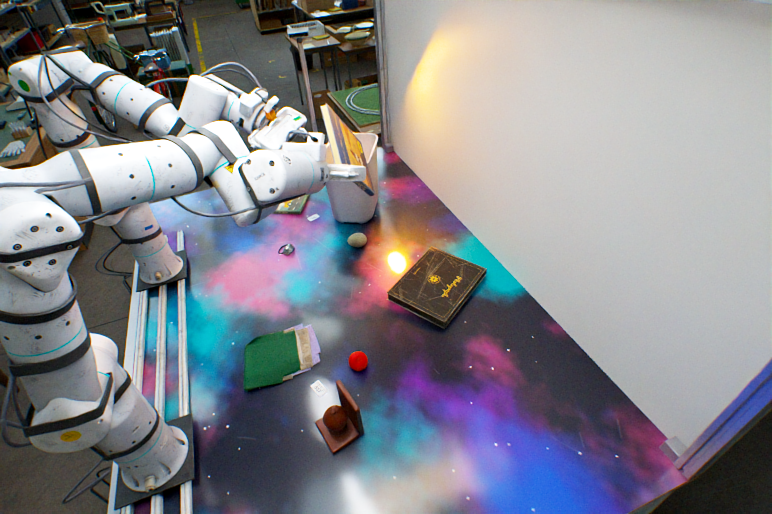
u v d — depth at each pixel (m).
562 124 1.055
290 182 0.792
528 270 1.386
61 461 1.920
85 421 0.719
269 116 1.162
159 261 1.535
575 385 1.149
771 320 0.724
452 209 1.803
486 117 1.363
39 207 0.532
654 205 0.875
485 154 1.432
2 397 2.211
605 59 0.886
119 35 9.236
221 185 0.836
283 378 1.229
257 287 1.542
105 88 1.071
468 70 1.384
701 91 0.725
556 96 1.047
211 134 0.818
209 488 1.013
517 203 1.336
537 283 1.358
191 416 1.134
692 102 0.744
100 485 1.825
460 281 1.440
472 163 1.531
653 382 1.015
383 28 1.925
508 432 1.063
